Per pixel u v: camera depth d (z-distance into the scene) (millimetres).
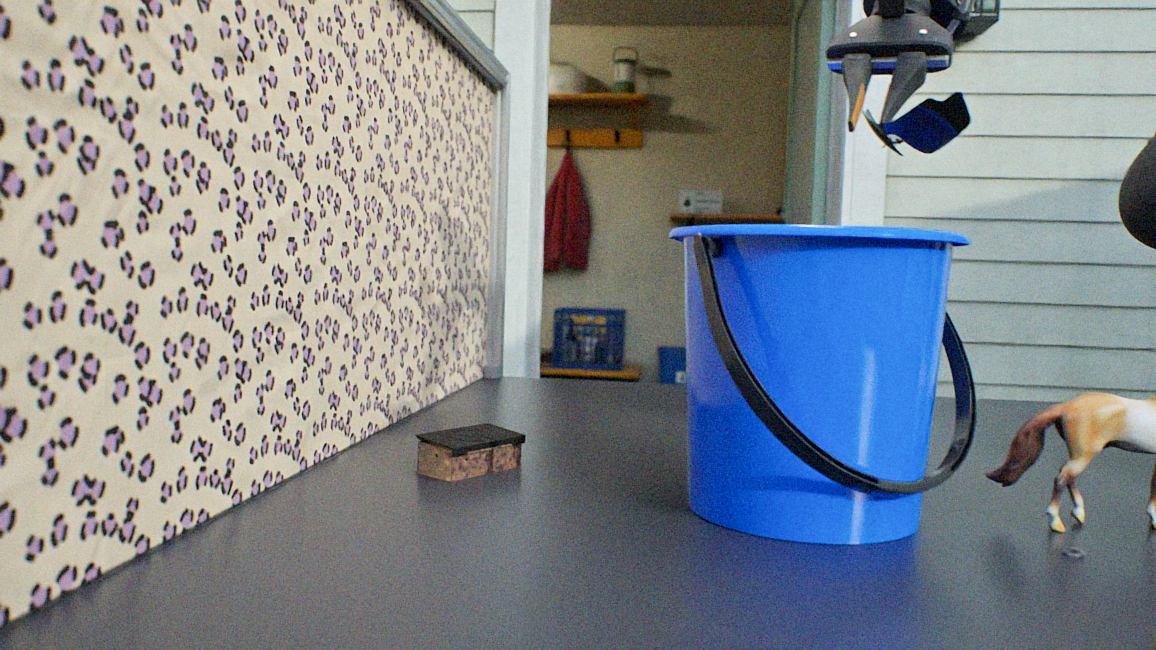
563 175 4548
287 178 903
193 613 577
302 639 543
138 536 677
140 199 662
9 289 537
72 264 592
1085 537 816
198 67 733
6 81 529
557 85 4385
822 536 768
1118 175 2454
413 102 1302
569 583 654
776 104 4477
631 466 1052
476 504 863
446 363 1542
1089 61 2450
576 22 4524
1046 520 871
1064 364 2505
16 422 548
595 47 4572
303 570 664
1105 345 2485
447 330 1540
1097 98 2454
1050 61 2462
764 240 758
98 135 613
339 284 1050
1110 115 2450
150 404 685
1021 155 2485
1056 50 2454
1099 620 615
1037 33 2460
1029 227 2496
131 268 655
